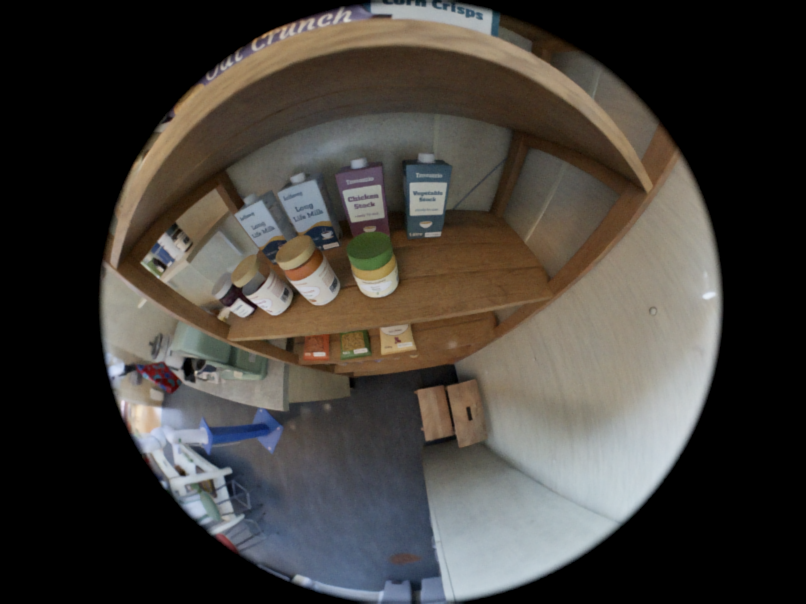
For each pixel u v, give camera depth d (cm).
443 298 29.5
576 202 20.5
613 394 14.2
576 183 18.3
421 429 106.1
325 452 90.2
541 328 40.2
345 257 35.4
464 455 70.4
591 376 21.4
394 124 23.4
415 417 112.3
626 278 13.5
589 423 18.0
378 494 71.8
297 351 55.8
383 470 85.8
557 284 28.5
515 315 46.4
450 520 20.9
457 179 38.8
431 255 35.4
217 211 24.6
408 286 30.9
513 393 54.1
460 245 37.5
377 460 90.8
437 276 32.2
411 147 29.4
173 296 9.9
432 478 51.6
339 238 36.3
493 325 62.4
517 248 38.2
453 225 42.3
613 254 15.5
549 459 26.0
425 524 52.4
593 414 17.8
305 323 26.6
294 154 23.5
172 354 29.8
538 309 36.0
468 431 68.6
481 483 38.6
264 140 12.4
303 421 103.2
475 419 72.1
